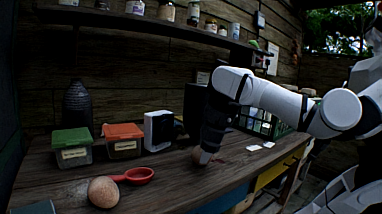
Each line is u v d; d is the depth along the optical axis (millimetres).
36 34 535
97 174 439
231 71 388
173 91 1054
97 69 750
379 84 245
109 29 736
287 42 1817
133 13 626
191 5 806
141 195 391
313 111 307
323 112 271
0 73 372
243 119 1002
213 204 501
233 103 442
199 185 461
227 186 475
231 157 645
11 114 462
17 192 283
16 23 446
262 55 1158
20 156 506
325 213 502
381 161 388
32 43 533
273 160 642
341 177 549
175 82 1040
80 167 452
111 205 313
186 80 1086
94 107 780
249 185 662
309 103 316
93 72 740
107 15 517
